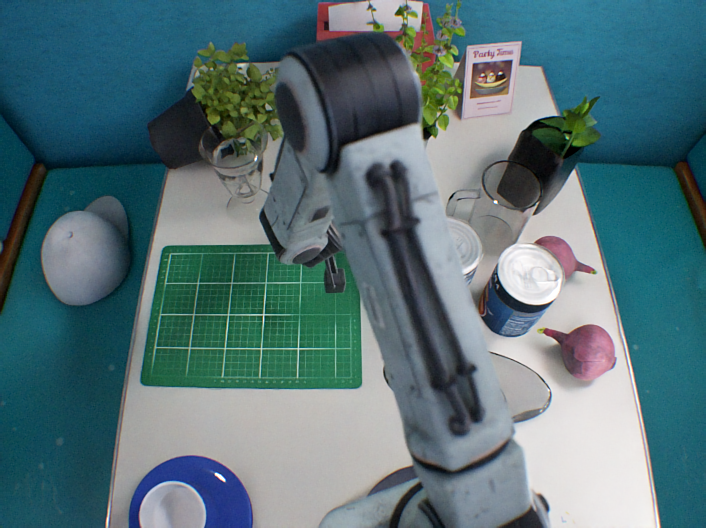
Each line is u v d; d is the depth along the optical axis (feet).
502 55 2.734
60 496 2.698
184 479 1.960
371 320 0.985
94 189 3.795
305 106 0.799
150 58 3.207
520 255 2.118
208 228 2.605
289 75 0.814
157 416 2.134
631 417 2.128
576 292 2.436
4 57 3.060
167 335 2.308
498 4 2.896
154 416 2.134
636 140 3.906
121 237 3.425
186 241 2.567
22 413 2.934
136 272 3.440
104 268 3.233
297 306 2.385
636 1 2.790
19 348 3.149
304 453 2.071
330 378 2.219
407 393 0.953
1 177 3.433
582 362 2.071
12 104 3.447
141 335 2.317
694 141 3.874
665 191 3.824
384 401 2.181
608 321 2.359
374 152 0.824
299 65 0.792
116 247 3.312
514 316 2.129
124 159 4.081
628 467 2.019
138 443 2.074
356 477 2.024
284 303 2.392
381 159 0.829
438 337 0.874
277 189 1.314
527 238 2.586
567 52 3.187
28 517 2.621
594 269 2.351
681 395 3.011
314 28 3.066
